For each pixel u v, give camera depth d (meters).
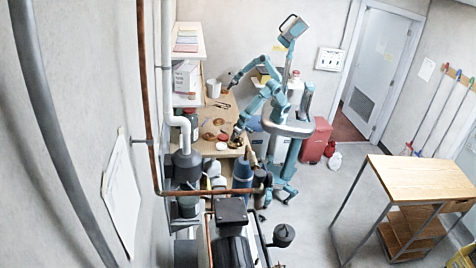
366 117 3.977
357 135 4.062
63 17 0.240
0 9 0.133
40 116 0.169
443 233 1.893
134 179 0.657
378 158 1.898
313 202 2.777
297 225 2.501
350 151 3.661
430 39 2.669
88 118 0.343
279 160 3.235
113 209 0.442
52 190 0.231
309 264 2.140
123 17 0.503
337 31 2.691
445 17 2.373
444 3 2.340
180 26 2.087
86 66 0.326
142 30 0.469
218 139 2.030
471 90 2.167
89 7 0.311
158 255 1.010
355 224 2.549
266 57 2.339
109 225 0.418
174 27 2.099
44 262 0.195
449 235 2.415
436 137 2.712
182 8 2.316
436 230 1.923
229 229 0.946
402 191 1.601
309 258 2.192
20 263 0.157
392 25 3.174
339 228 2.497
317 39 2.722
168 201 1.536
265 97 1.721
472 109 2.161
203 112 2.358
